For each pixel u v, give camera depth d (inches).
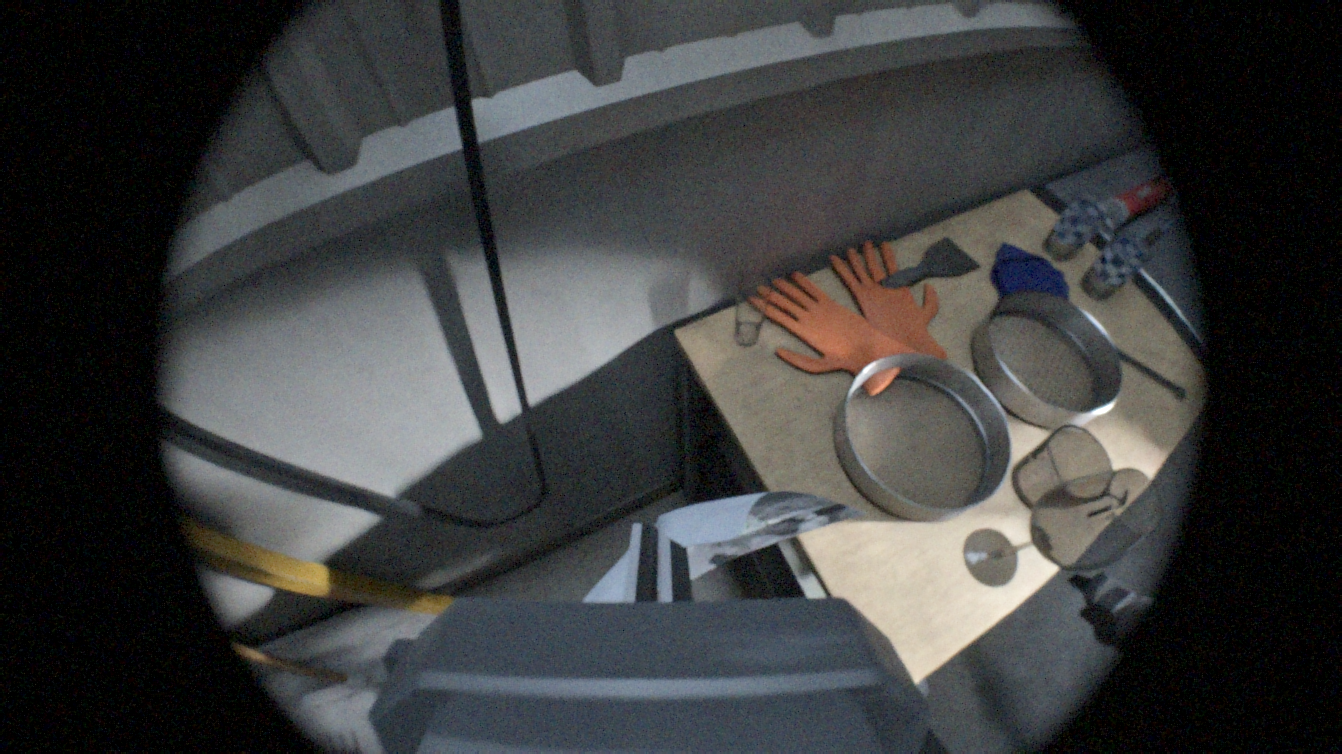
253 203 12.08
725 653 3.45
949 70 20.72
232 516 21.97
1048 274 27.50
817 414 23.53
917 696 3.39
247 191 11.98
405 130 13.14
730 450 33.37
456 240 16.62
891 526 20.50
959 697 42.91
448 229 16.11
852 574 19.48
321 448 21.62
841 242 28.82
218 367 15.27
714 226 22.43
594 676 3.20
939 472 21.33
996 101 24.22
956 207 32.07
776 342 25.92
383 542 32.43
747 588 49.74
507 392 25.31
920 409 23.55
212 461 18.41
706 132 17.91
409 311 18.05
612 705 3.06
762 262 26.65
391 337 18.61
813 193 23.81
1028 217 31.38
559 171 16.40
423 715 3.12
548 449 32.72
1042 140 30.03
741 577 50.36
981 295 27.50
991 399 21.43
